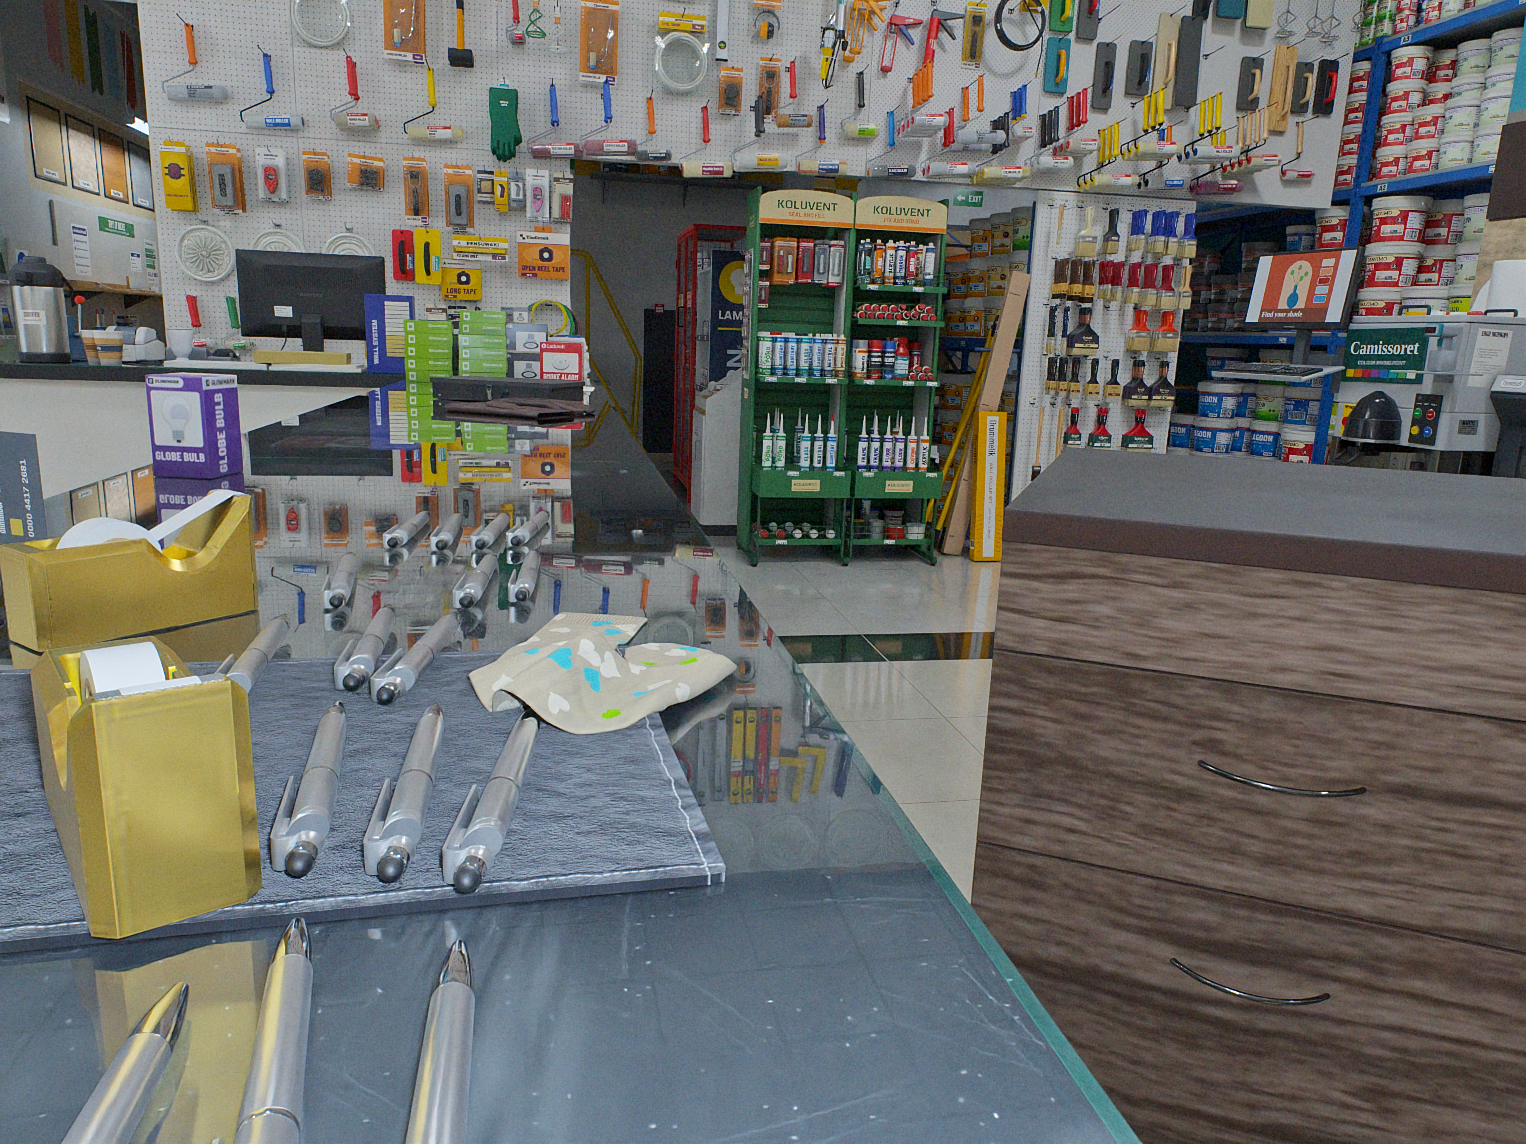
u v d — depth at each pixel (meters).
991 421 5.753
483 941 0.314
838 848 0.379
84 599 0.540
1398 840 0.834
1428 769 0.817
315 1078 0.254
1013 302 5.706
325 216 4.961
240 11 4.709
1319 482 1.164
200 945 0.306
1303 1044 0.893
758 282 5.379
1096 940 0.943
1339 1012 0.877
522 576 0.680
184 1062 0.258
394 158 4.962
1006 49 5.393
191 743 0.285
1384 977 0.858
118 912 0.281
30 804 0.360
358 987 0.290
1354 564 0.807
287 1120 0.213
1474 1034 0.841
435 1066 0.229
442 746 0.423
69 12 6.672
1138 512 0.898
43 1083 0.249
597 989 0.293
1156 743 0.890
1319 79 5.718
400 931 0.317
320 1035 0.270
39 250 6.223
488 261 5.144
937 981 0.302
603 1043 0.271
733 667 0.527
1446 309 5.562
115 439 3.505
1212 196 5.785
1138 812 0.907
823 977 0.302
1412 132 5.738
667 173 9.115
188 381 1.096
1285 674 0.842
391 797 0.376
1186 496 1.010
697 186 9.389
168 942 0.307
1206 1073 0.929
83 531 0.551
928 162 5.446
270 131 4.838
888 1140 0.241
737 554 5.796
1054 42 5.400
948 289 7.289
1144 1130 0.961
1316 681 0.834
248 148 4.836
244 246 4.923
